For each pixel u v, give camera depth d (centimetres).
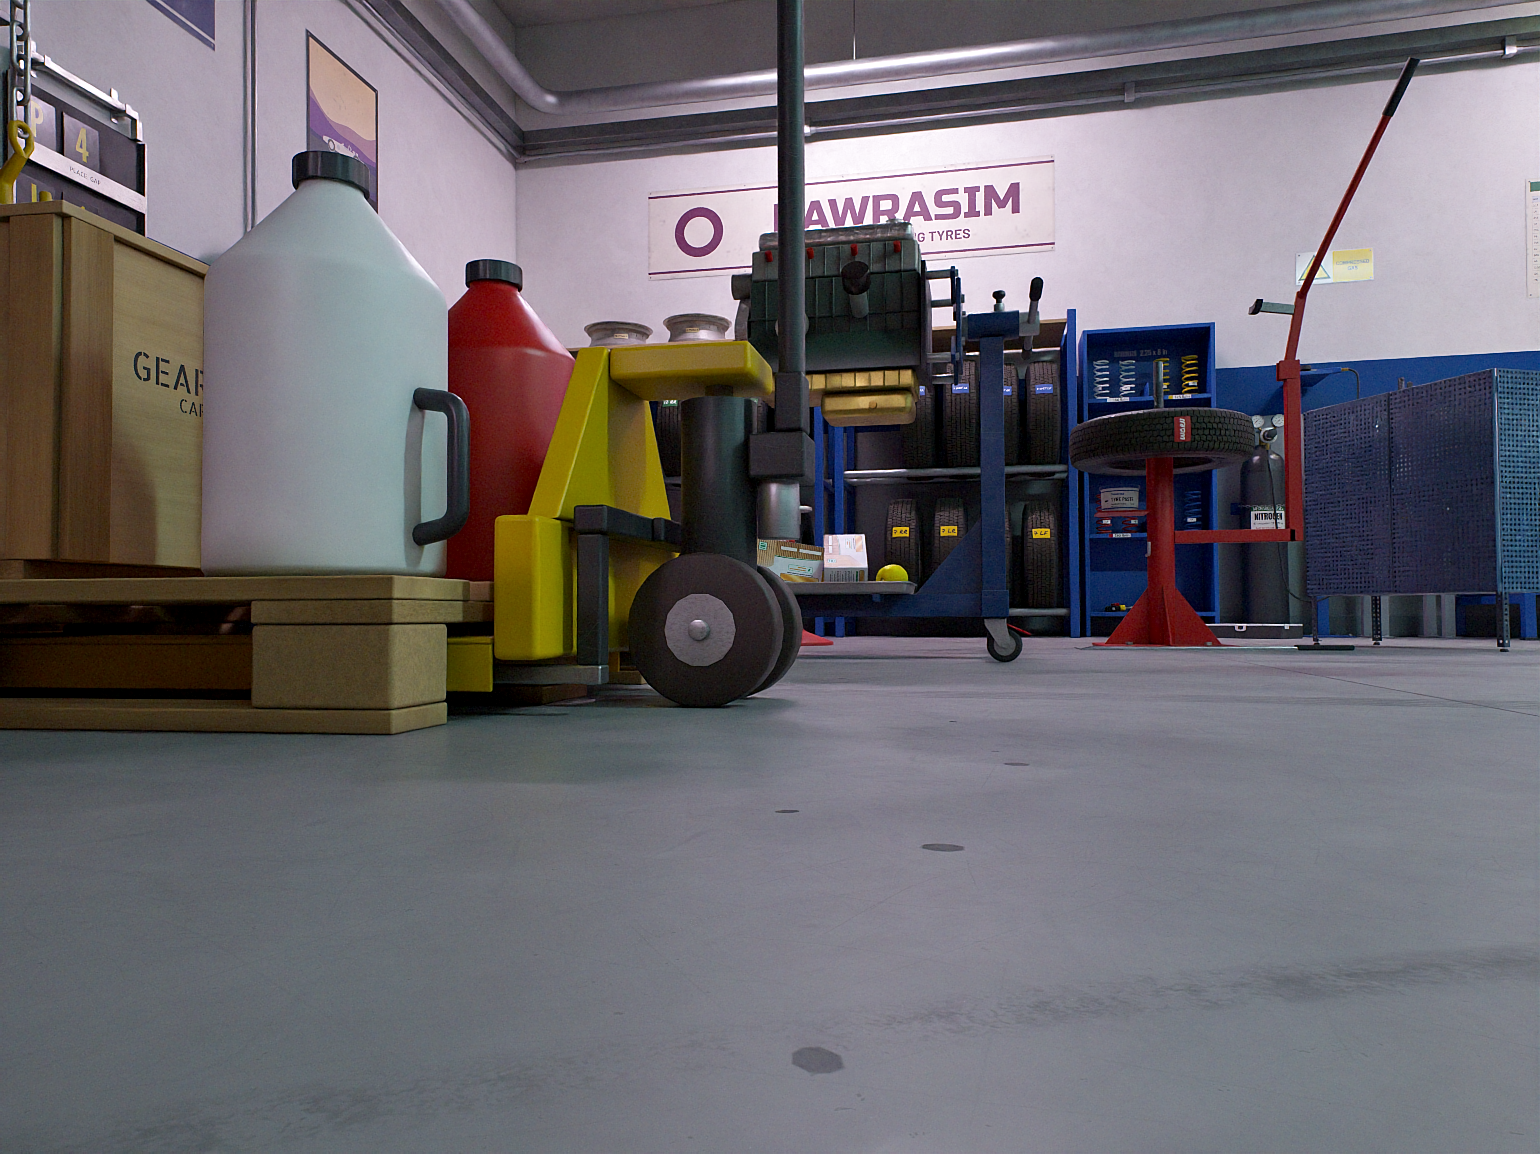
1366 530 344.4
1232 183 534.6
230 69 386.4
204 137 372.8
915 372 273.5
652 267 596.0
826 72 543.0
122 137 335.7
